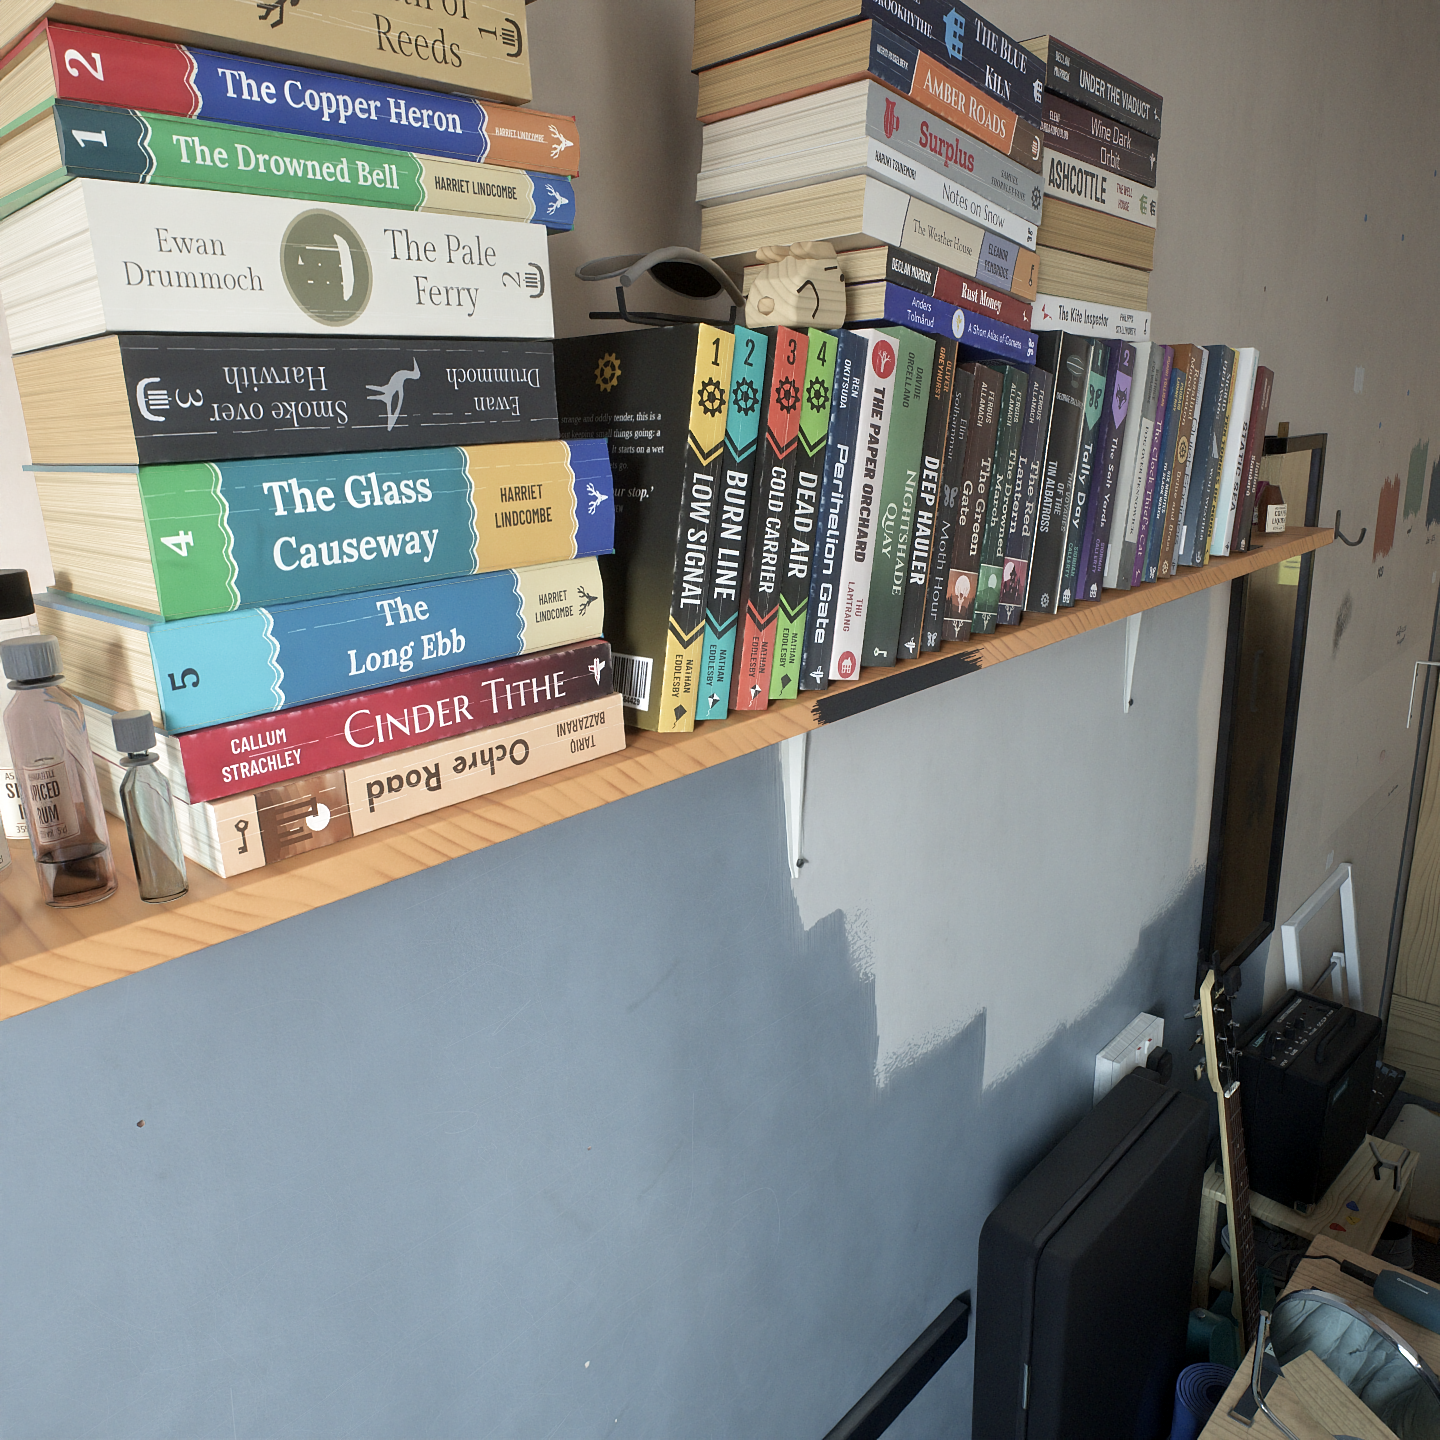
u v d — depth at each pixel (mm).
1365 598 2133
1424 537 2416
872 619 666
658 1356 905
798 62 622
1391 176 1832
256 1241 620
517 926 722
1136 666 1381
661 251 537
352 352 411
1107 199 834
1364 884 2535
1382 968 2855
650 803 793
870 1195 1114
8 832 438
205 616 391
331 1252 658
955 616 739
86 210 340
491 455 464
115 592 418
